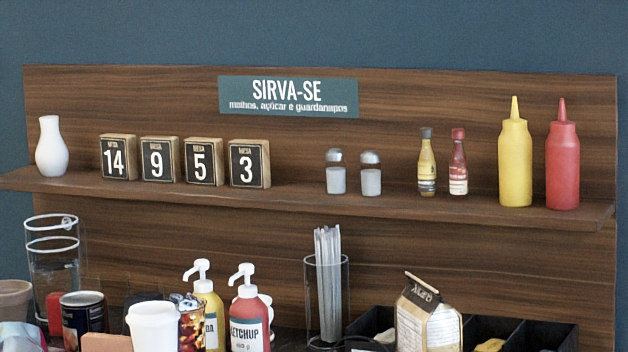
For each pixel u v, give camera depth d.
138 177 2.547
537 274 2.283
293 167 2.458
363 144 2.383
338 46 2.387
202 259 2.364
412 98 2.321
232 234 2.550
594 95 2.170
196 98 2.522
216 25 2.492
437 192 2.314
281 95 2.437
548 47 2.209
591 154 2.193
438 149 2.319
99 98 2.625
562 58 2.202
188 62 2.537
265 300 2.471
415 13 2.306
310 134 2.428
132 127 2.604
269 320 2.436
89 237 2.710
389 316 2.403
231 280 2.264
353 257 2.441
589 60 2.181
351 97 2.374
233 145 2.403
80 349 2.358
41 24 2.678
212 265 2.586
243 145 2.395
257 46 2.462
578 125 2.193
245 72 2.462
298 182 2.449
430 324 1.941
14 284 2.590
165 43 2.552
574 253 2.244
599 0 2.151
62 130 2.684
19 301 2.504
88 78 2.628
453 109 2.290
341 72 2.373
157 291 2.660
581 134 2.194
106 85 2.611
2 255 2.858
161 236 2.627
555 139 2.117
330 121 2.404
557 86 2.196
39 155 2.591
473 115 2.276
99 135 2.644
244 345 2.316
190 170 2.459
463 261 2.342
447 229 2.343
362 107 2.369
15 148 2.777
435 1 2.284
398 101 2.334
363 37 2.361
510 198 2.170
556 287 2.271
